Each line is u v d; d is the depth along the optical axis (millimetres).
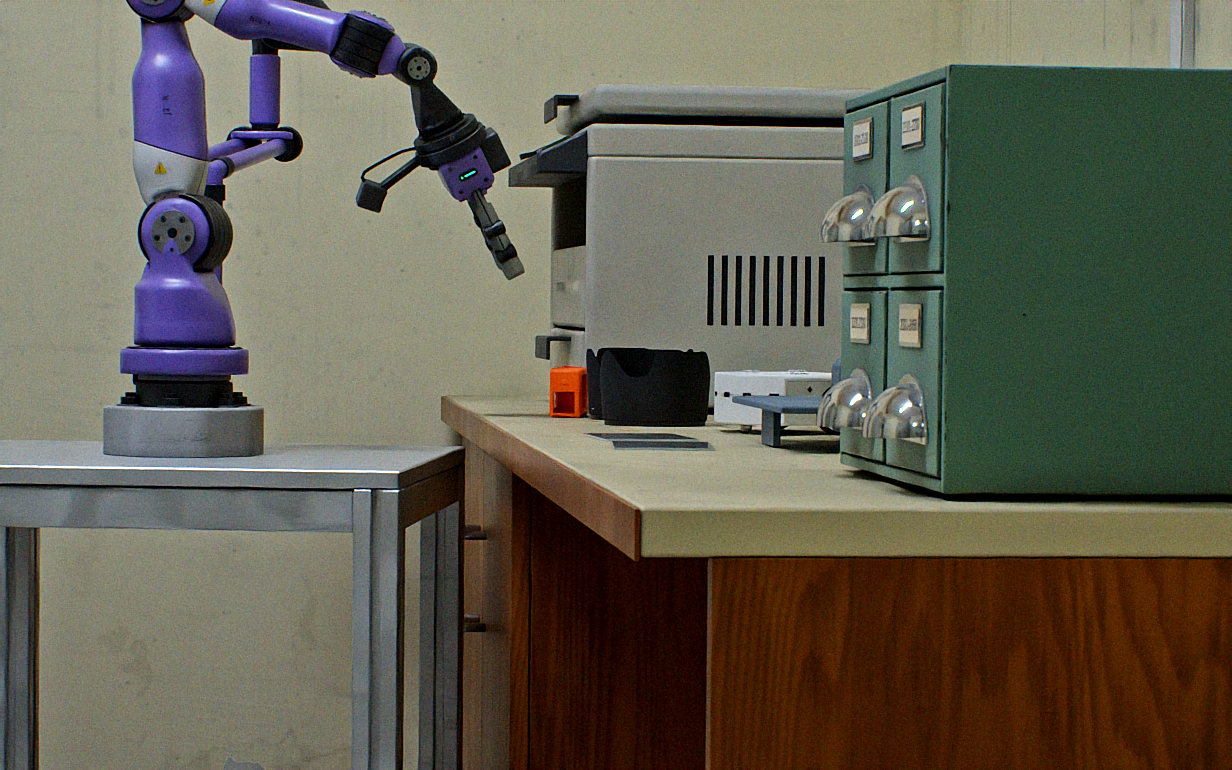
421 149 2941
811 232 3146
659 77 3744
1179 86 1801
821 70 3765
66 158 3671
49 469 2724
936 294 1805
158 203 2920
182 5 2921
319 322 3708
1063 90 1794
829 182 3147
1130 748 1752
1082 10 3218
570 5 3730
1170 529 1751
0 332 3669
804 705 1732
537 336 3388
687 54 3747
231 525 2716
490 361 3731
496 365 3732
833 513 1730
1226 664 1757
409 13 3710
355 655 2709
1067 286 1797
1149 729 1753
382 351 3717
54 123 3669
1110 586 1748
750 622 1727
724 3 3750
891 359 1935
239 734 3711
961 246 1790
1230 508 1758
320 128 3702
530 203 3731
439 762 3153
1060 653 1746
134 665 3696
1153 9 2958
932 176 1819
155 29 2927
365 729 2710
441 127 2933
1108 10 3118
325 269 3707
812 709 1732
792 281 3145
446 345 3725
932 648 1738
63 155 3671
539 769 2925
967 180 1789
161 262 2915
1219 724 1757
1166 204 1802
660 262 3131
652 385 2807
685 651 2937
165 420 2884
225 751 3710
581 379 3012
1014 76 1791
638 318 3130
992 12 3622
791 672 1730
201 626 3703
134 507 2722
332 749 3723
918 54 3777
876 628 1735
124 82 3676
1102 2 3140
